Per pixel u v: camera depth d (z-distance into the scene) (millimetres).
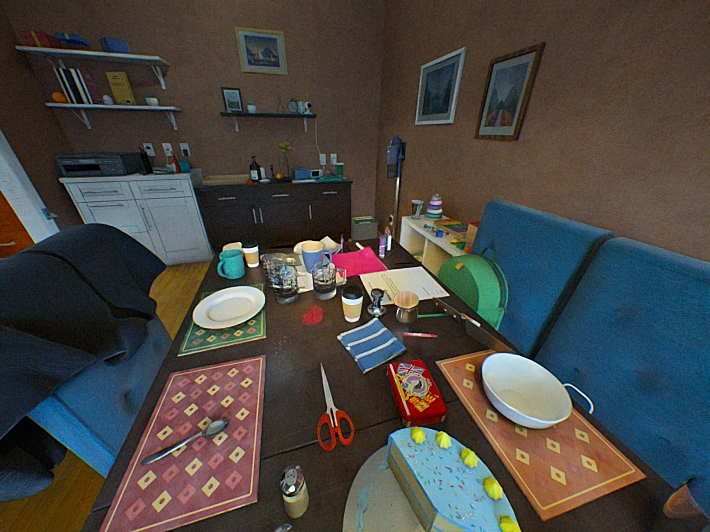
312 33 2346
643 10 797
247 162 2676
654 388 604
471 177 1581
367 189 3177
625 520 371
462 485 334
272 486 402
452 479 340
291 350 651
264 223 2585
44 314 506
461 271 936
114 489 400
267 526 362
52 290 534
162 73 2194
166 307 1985
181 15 2071
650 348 606
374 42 2507
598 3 898
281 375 584
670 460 586
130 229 2291
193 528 361
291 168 2752
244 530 359
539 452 442
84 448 585
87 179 2037
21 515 918
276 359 625
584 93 966
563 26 1008
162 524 361
